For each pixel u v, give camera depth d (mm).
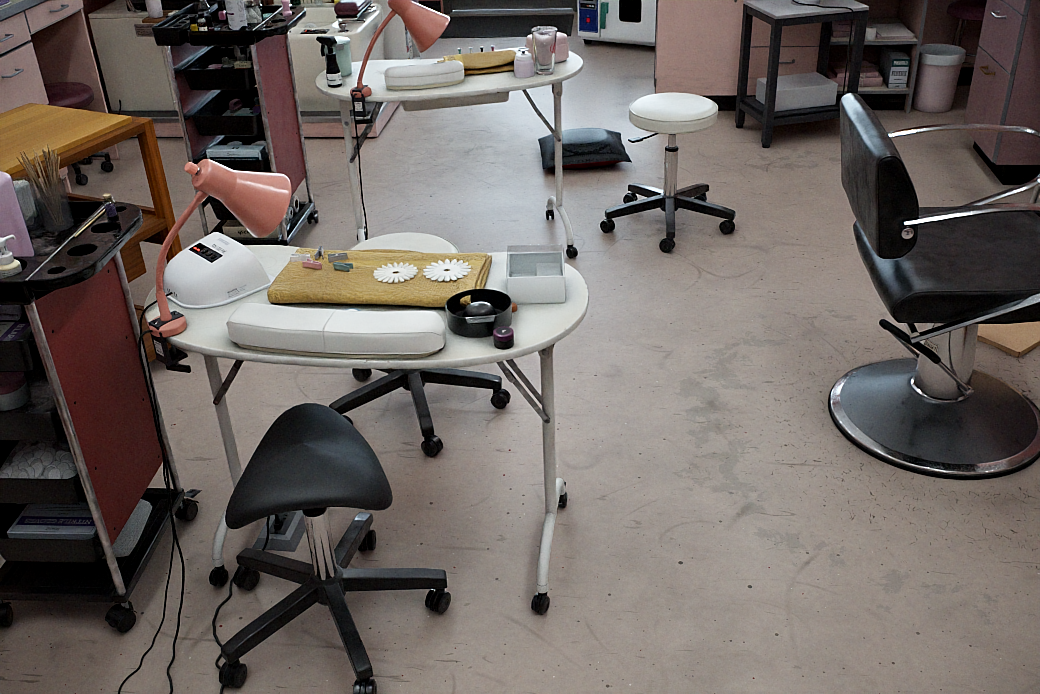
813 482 2657
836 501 2589
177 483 2549
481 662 2181
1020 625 2213
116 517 2244
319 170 4751
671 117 3702
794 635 2213
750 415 2927
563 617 2283
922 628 2216
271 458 2051
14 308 2171
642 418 2935
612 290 3617
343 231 4144
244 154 3730
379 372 3203
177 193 4570
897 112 5149
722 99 5245
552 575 2399
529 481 2705
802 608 2280
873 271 2615
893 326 2719
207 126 3673
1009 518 2510
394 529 2561
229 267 2137
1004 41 4138
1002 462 2655
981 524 2495
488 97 3553
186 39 3532
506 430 2909
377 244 2838
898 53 5106
